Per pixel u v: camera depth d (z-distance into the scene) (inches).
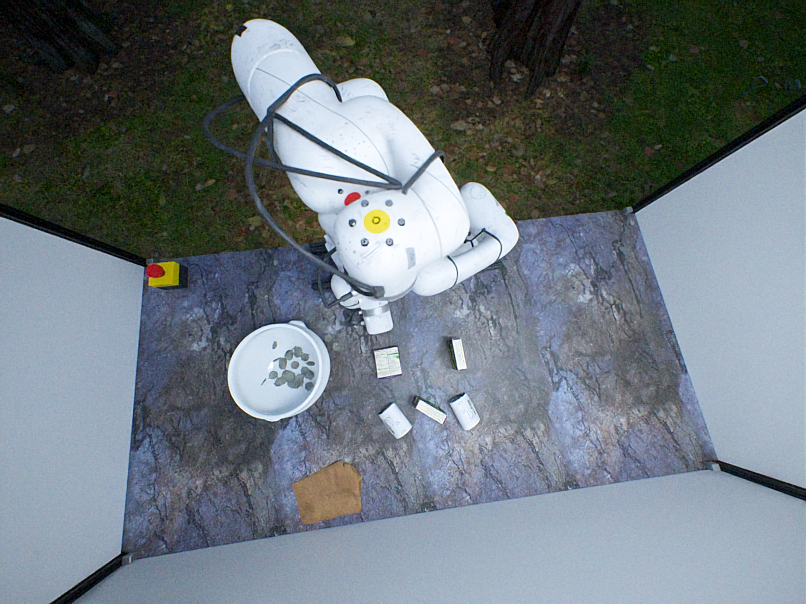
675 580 16.88
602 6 81.20
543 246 33.67
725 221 25.80
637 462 28.70
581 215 34.68
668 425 29.54
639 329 31.71
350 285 10.50
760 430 25.16
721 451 28.49
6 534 19.18
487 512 25.98
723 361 27.31
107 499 25.49
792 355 22.55
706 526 20.91
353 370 30.08
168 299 31.34
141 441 28.18
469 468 28.24
